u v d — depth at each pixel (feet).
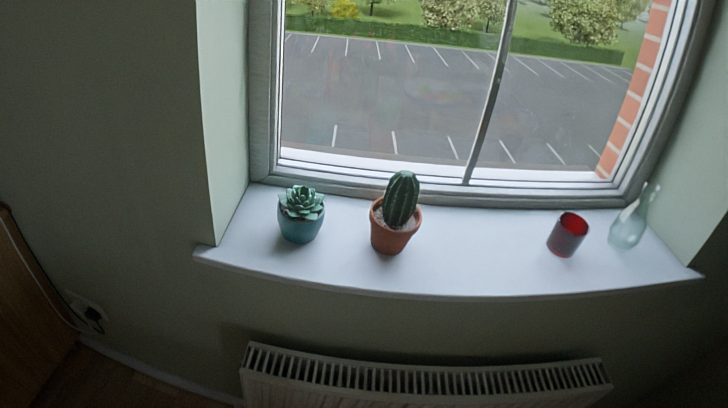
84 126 1.584
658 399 1.396
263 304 1.755
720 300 1.055
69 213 1.931
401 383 1.578
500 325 1.454
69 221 1.971
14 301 2.104
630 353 1.362
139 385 2.688
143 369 2.781
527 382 1.295
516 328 1.442
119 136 1.538
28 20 1.461
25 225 2.241
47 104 1.614
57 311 2.485
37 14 1.433
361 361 1.633
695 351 1.234
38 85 1.587
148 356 2.645
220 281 1.759
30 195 2.018
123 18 1.316
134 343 2.582
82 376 2.621
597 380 1.147
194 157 1.460
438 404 1.345
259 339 1.940
